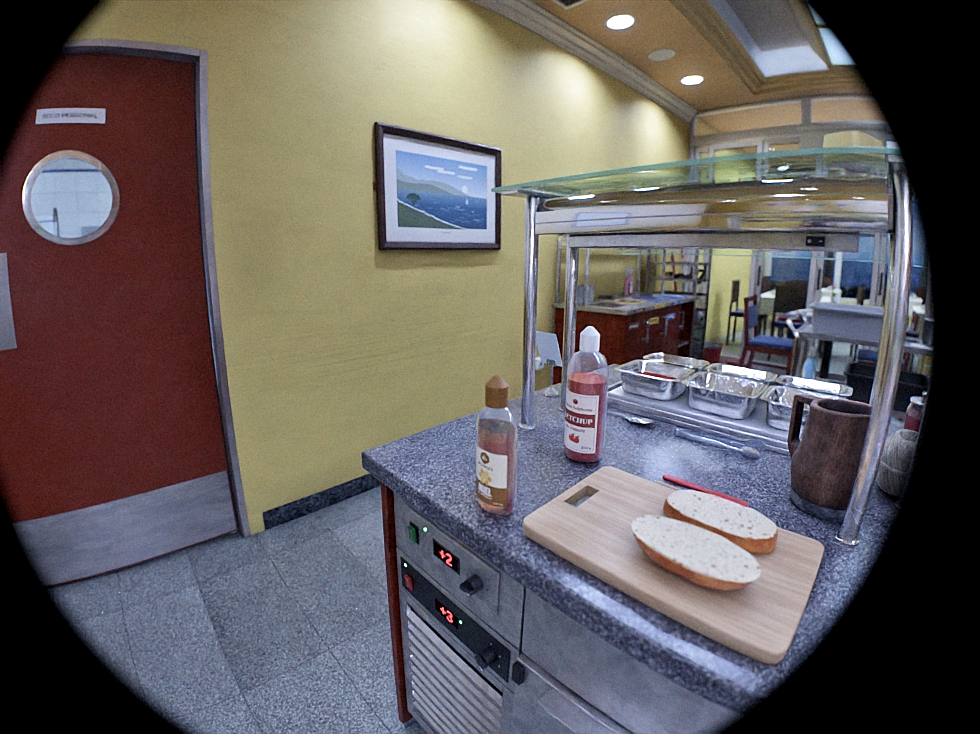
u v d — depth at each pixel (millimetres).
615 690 494
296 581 1594
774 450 808
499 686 683
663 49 3030
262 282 1777
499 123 2565
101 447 1481
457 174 2390
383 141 2042
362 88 1947
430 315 2407
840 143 500
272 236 1778
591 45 3001
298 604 1476
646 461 806
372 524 1979
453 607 755
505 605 644
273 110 1699
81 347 1406
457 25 2253
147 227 1506
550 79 2831
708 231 679
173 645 1233
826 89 3313
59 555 1379
